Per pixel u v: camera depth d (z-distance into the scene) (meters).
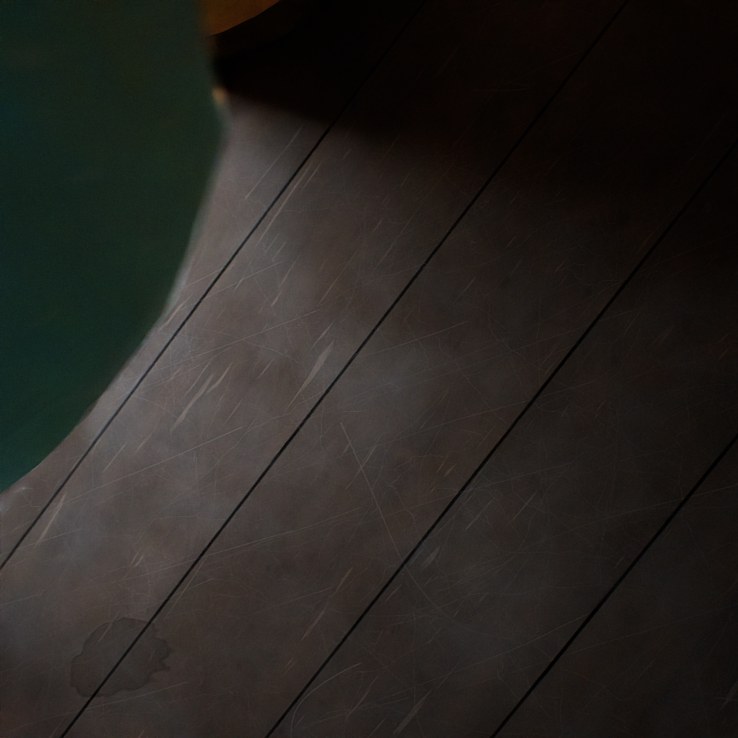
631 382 0.716
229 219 0.790
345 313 0.765
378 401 0.755
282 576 0.762
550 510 0.723
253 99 0.793
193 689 0.772
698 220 0.714
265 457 0.771
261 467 0.771
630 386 0.716
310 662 0.753
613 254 0.725
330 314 0.768
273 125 0.788
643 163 0.724
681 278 0.714
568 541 0.719
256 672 0.762
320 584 0.756
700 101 0.719
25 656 0.804
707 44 0.720
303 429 0.766
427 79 0.763
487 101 0.752
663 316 0.715
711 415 0.703
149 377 0.796
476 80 0.755
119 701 0.784
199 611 0.775
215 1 0.701
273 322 0.777
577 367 0.725
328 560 0.755
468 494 0.736
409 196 0.760
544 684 0.716
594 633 0.711
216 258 0.791
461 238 0.750
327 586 0.754
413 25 0.768
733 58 0.716
